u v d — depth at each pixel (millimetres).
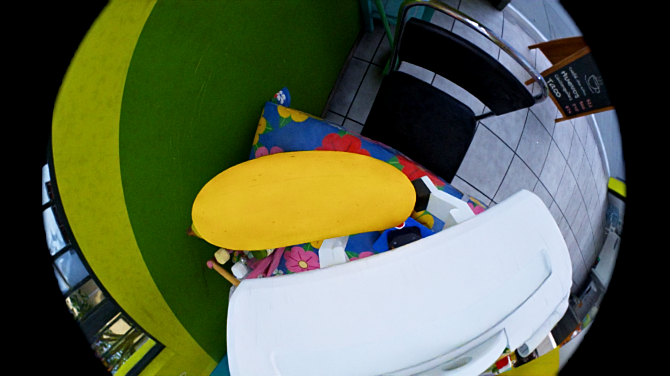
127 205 176
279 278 78
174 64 167
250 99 418
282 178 51
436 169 577
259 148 399
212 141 364
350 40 757
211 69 250
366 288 65
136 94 127
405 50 315
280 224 51
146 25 65
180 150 280
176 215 327
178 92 210
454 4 573
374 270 69
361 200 60
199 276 493
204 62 224
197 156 337
